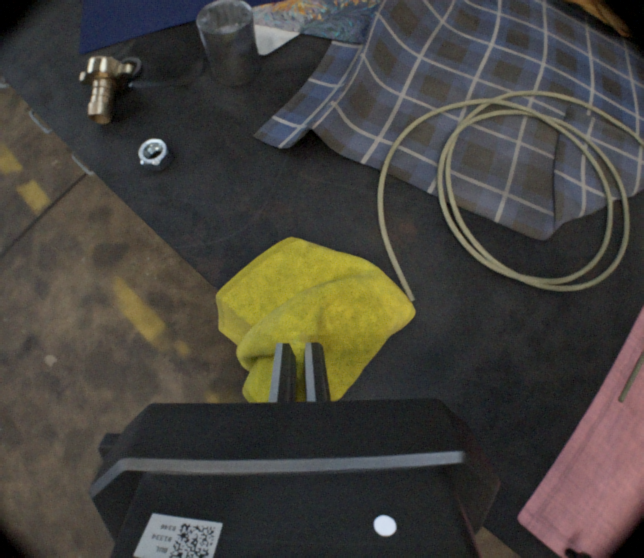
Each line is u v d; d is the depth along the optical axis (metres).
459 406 0.205
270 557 0.066
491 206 0.239
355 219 0.237
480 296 0.223
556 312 0.221
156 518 0.072
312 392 0.129
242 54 0.242
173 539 0.068
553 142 0.256
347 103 0.237
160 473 0.084
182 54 0.278
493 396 0.207
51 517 0.932
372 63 0.251
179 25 0.288
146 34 0.285
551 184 0.245
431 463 0.088
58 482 0.963
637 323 0.218
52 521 0.929
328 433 0.095
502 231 0.236
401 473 0.086
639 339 0.215
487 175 0.246
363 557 0.066
